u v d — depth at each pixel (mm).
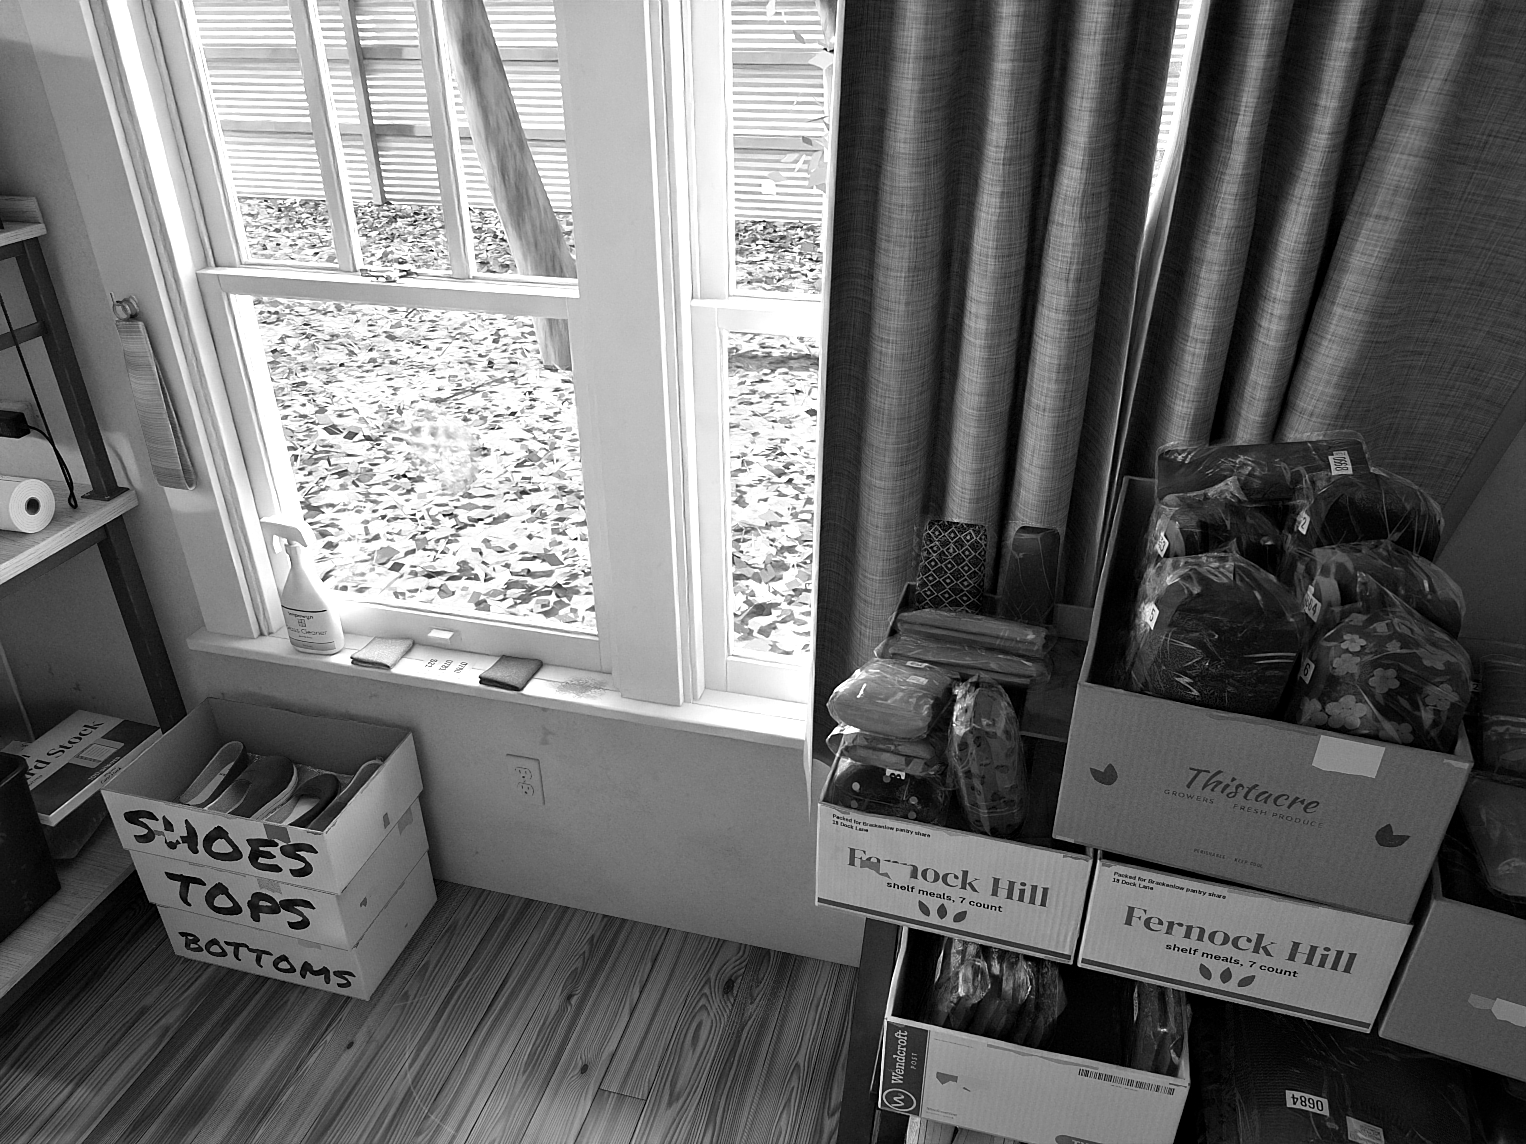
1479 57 1125
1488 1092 1189
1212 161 1201
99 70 1621
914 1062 1187
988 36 1245
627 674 1908
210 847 1948
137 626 2089
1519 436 1362
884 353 1360
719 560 1824
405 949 2183
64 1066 1956
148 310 1806
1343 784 918
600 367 1635
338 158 1728
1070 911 1071
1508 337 1281
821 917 2096
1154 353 1402
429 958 2163
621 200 1503
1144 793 995
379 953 2092
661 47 1413
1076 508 1517
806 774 1782
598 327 1604
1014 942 1113
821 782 1934
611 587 1851
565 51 1446
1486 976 952
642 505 1732
